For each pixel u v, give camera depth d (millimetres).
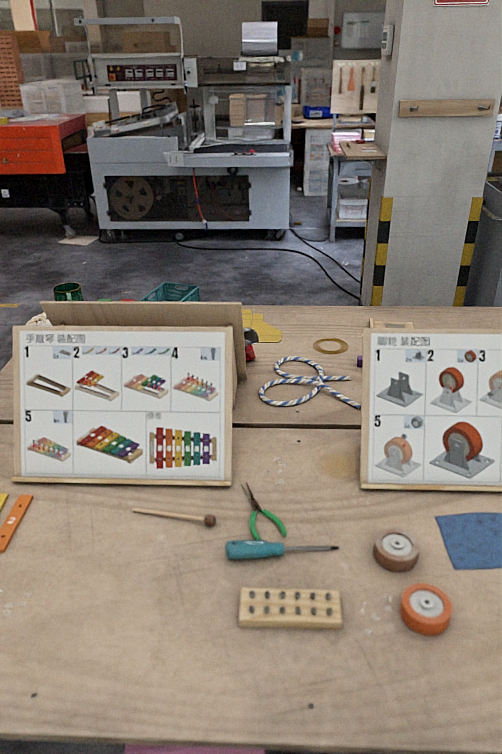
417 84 2689
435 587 912
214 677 820
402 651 850
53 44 12399
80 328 1167
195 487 1168
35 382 1177
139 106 7216
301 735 750
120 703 789
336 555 1010
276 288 4238
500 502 1118
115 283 4370
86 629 889
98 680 818
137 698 795
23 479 1175
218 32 12075
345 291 4155
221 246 5114
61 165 4912
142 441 1173
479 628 882
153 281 4395
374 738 745
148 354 1163
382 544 994
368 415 1149
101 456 1178
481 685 804
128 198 5109
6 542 1036
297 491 1153
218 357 1157
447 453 1146
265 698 793
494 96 2700
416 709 777
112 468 1179
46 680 819
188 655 850
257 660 841
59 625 896
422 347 1137
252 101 6360
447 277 3162
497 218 2827
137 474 1177
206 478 1171
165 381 1164
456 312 1888
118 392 1170
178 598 936
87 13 12006
